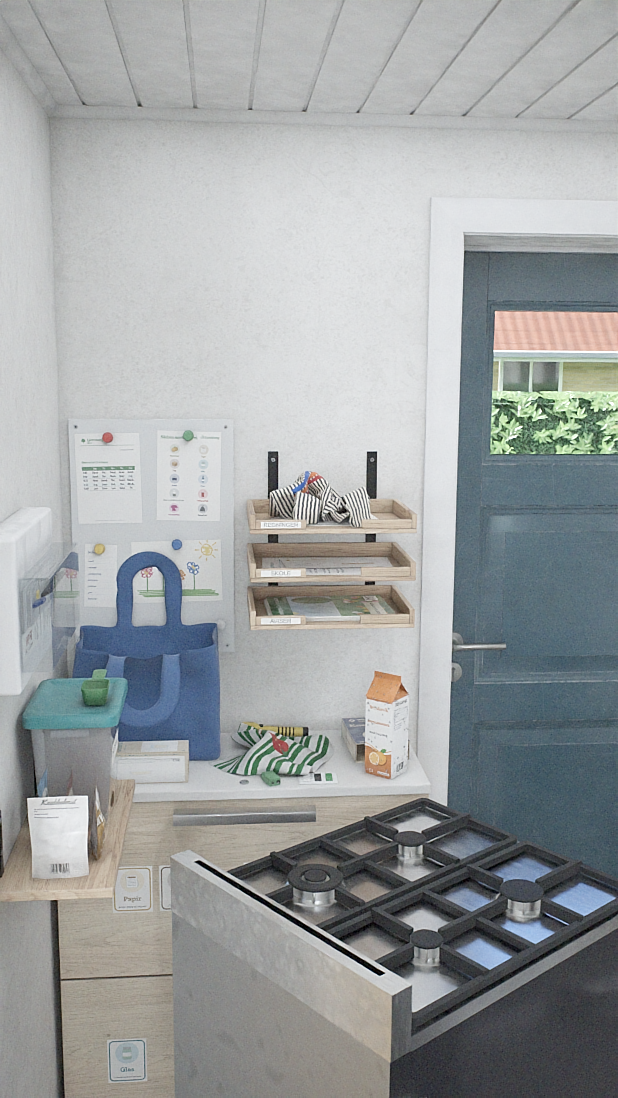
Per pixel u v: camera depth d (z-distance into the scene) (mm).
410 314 2471
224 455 2476
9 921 1827
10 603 1621
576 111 2356
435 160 2417
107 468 2457
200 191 2382
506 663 2905
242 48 1883
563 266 2725
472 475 2797
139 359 2433
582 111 2330
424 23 1738
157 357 2436
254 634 2568
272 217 2406
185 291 2417
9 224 1875
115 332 2418
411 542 2564
